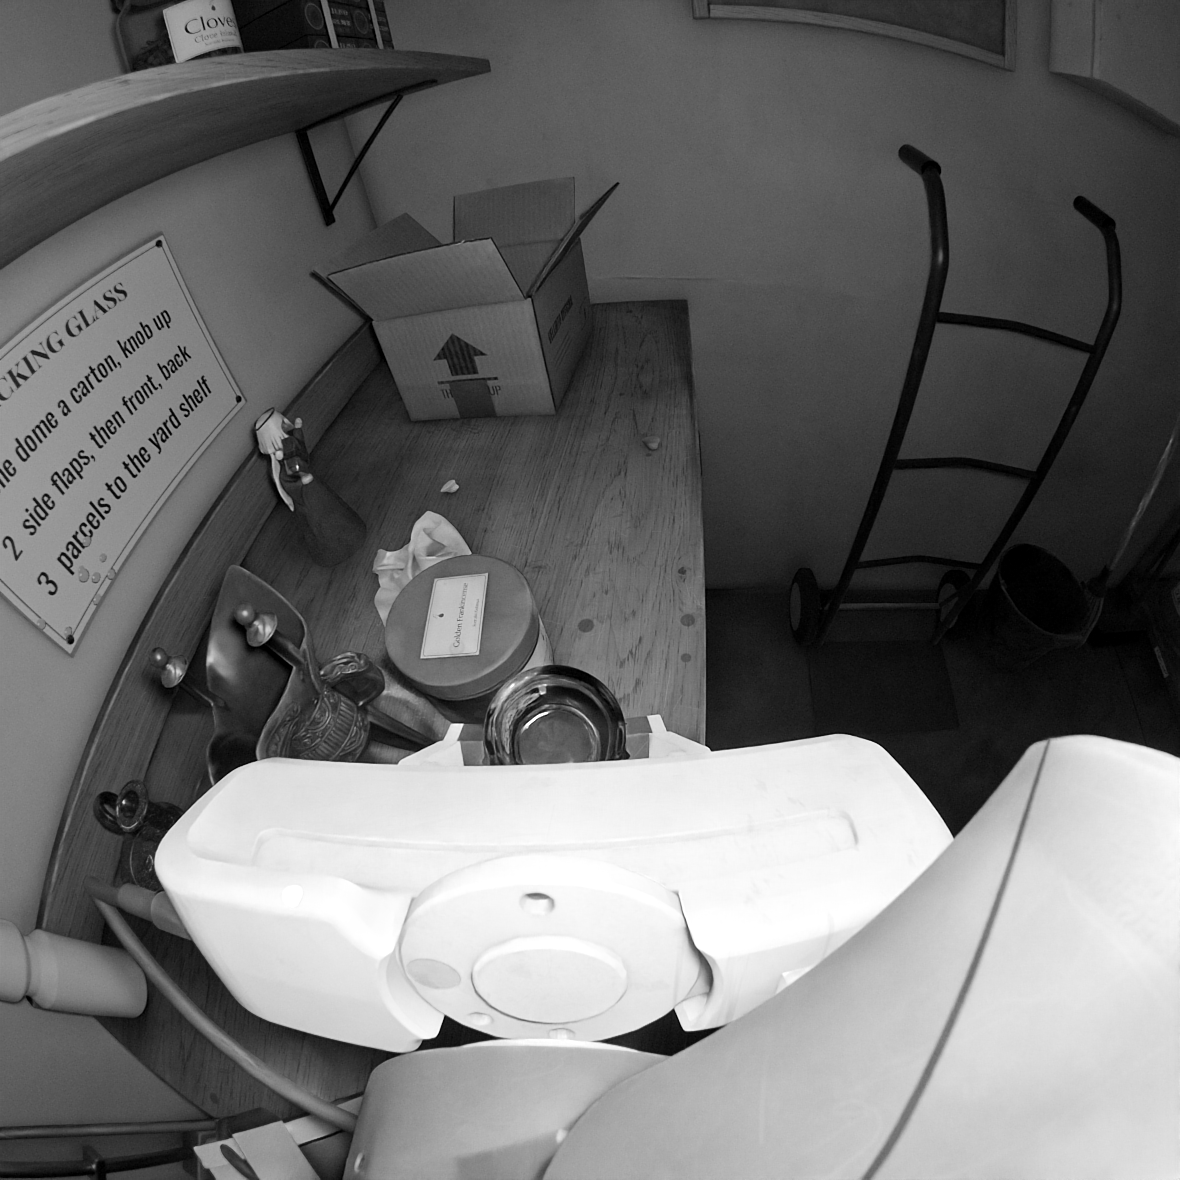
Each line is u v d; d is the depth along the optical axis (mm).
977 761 1007
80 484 290
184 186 324
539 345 507
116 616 339
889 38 371
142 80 92
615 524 459
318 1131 88
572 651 383
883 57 400
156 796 324
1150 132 275
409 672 298
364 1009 72
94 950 185
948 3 280
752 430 1008
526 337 500
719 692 1248
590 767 137
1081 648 1115
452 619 319
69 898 211
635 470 501
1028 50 290
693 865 98
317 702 231
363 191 650
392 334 514
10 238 123
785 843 102
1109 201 425
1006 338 717
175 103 126
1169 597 953
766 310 795
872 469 1037
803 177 594
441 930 78
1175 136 238
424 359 538
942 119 450
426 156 614
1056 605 1053
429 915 77
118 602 342
